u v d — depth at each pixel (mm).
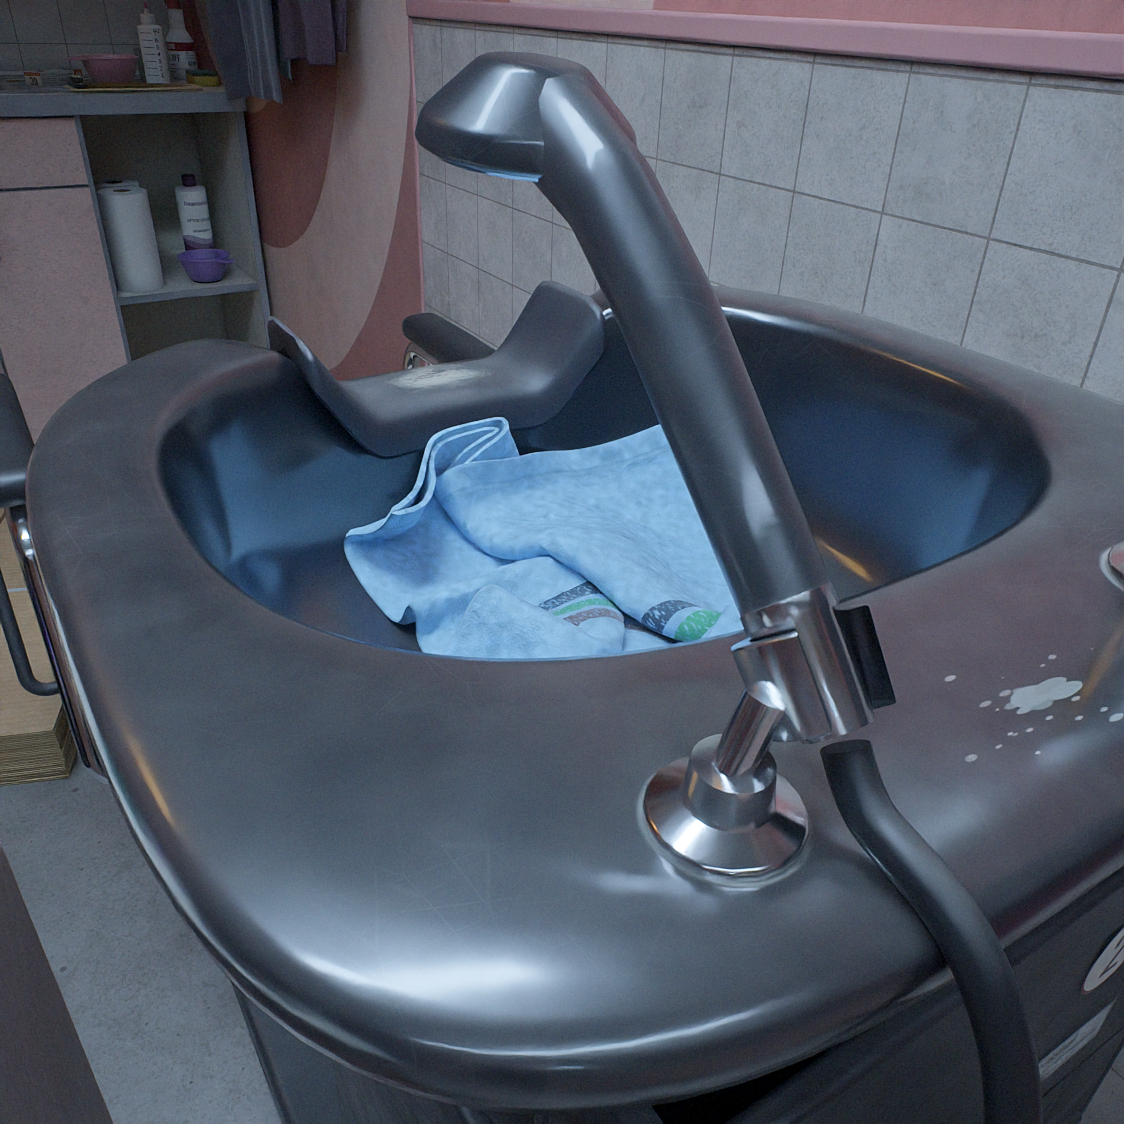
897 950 220
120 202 2218
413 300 1717
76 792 1496
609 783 258
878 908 227
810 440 667
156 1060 1129
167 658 299
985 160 718
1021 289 720
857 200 827
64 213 2118
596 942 215
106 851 1397
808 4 825
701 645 318
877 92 782
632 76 1039
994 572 365
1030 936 329
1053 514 411
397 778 257
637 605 574
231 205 2470
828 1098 280
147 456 432
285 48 1709
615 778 260
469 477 661
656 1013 203
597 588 607
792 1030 206
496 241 1390
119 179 2380
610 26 1039
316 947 213
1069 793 263
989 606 343
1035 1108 217
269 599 563
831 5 806
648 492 717
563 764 264
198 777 256
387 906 222
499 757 266
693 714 285
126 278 2310
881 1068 293
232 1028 1167
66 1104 498
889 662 311
